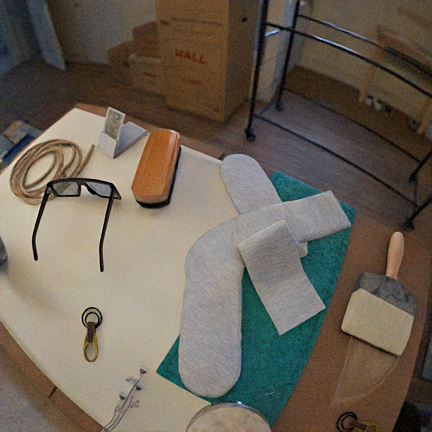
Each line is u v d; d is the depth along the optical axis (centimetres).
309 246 38.8
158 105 183.5
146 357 29.8
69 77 226.5
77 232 39.9
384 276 33.0
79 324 31.5
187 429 21.8
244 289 35.1
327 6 167.9
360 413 24.2
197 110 171.1
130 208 42.7
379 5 137.7
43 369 26.9
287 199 43.8
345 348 30.1
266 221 39.5
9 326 29.7
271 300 33.5
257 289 34.5
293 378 27.9
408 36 143.4
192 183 45.9
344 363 28.9
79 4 174.4
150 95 192.5
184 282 35.9
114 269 36.6
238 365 28.6
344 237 39.7
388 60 175.8
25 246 37.8
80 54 238.9
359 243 39.6
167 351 30.4
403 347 27.0
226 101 156.5
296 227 39.1
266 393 26.7
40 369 26.8
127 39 196.1
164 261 37.6
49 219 41.1
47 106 193.9
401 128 185.9
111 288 34.9
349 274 36.5
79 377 27.1
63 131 55.4
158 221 41.4
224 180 45.7
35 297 33.0
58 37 227.1
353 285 35.5
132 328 31.9
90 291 34.4
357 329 29.5
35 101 202.7
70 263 36.7
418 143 176.0
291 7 131.1
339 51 200.5
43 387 25.3
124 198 43.9
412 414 53.6
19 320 30.5
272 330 31.8
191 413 25.7
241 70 153.1
